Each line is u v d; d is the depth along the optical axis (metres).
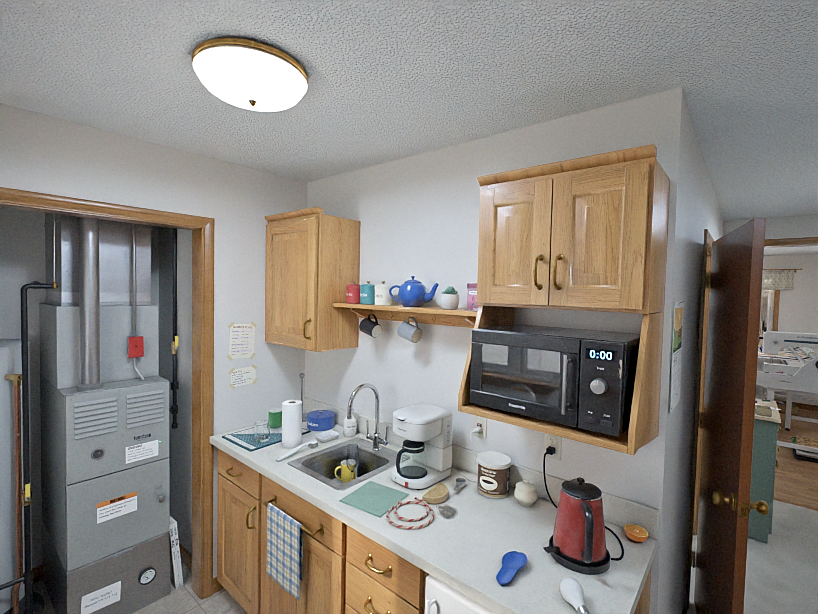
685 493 1.984
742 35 1.053
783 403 6.104
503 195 1.398
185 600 2.213
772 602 2.295
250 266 2.362
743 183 2.429
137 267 2.250
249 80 1.168
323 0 0.959
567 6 0.961
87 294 1.960
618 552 1.296
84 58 1.231
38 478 2.323
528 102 1.452
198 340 2.189
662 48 1.116
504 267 1.400
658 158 1.365
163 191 1.997
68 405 1.881
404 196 2.100
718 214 3.039
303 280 2.164
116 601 2.061
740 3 0.938
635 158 1.149
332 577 1.571
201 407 2.180
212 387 2.206
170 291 2.619
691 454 2.147
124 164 1.869
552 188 1.291
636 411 1.083
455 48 1.138
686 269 1.625
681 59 1.166
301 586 1.707
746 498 1.527
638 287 1.134
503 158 1.734
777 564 2.623
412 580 1.305
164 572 2.229
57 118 1.683
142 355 2.217
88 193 1.772
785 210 3.154
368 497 1.594
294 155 2.098
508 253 1.390
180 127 1.757
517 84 1.328
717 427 1.906
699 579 2.154
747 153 1.919
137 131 1.815
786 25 1.010
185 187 2.074
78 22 1.061
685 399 1.802
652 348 1.215
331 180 2.481
